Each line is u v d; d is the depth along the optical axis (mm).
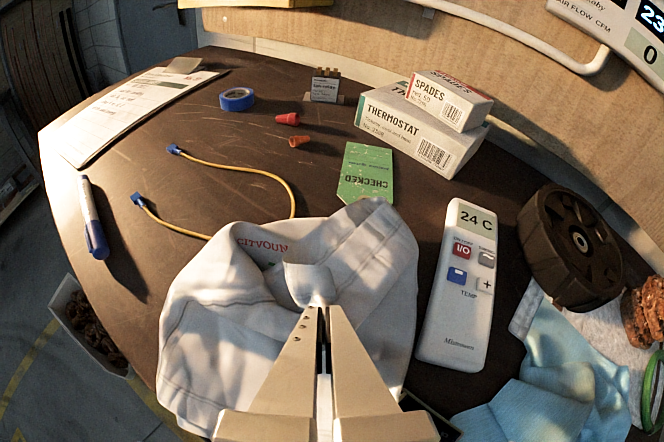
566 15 134
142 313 155
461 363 151
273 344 156
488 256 201
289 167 263
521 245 229
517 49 225
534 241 210
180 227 204
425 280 206
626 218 292
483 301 180
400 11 269
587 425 108
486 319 171
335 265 167
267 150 275
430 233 235
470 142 252
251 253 169
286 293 156
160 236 196
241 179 245
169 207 214
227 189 236
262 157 267
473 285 187
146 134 276
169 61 451
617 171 230
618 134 202
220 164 255
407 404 128
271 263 170
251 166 258
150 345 143
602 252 207
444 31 262
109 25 785
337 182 258
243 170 251
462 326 166
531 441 112
